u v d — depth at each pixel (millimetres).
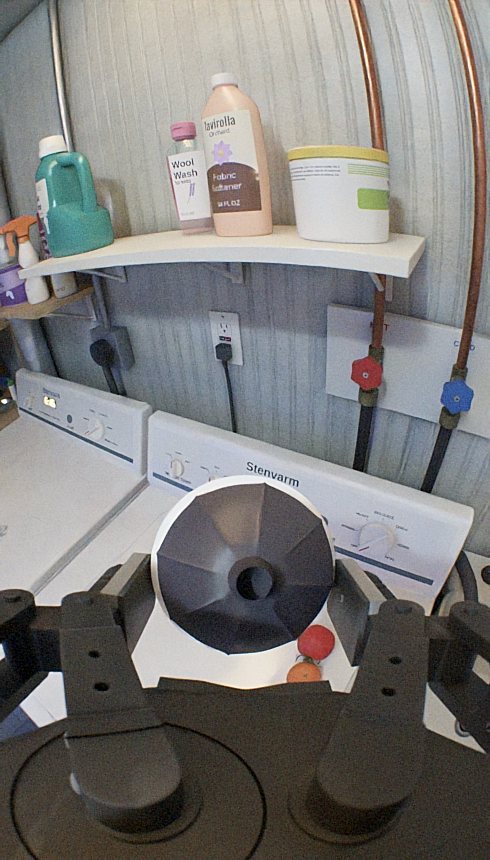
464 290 414
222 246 363
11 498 881
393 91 283
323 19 238
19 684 64
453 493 616
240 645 96
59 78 463
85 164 480
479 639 56
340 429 701
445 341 461
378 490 556
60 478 927
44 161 499
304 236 357
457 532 485
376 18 202
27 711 438
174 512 118
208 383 840
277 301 616
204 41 337
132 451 878
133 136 533
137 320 849
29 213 828
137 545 722
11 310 813
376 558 578
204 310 720
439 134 293
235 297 660
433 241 401
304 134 398
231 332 709
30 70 486
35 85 518
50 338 1143
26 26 375
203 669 503
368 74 261
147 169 572
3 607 69
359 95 313
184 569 98
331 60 289
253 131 323
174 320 783
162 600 111
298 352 656
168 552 103
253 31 296
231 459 703
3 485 928
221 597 91
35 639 70
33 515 824
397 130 323
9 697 58
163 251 408
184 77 404
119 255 450
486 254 362
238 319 683
